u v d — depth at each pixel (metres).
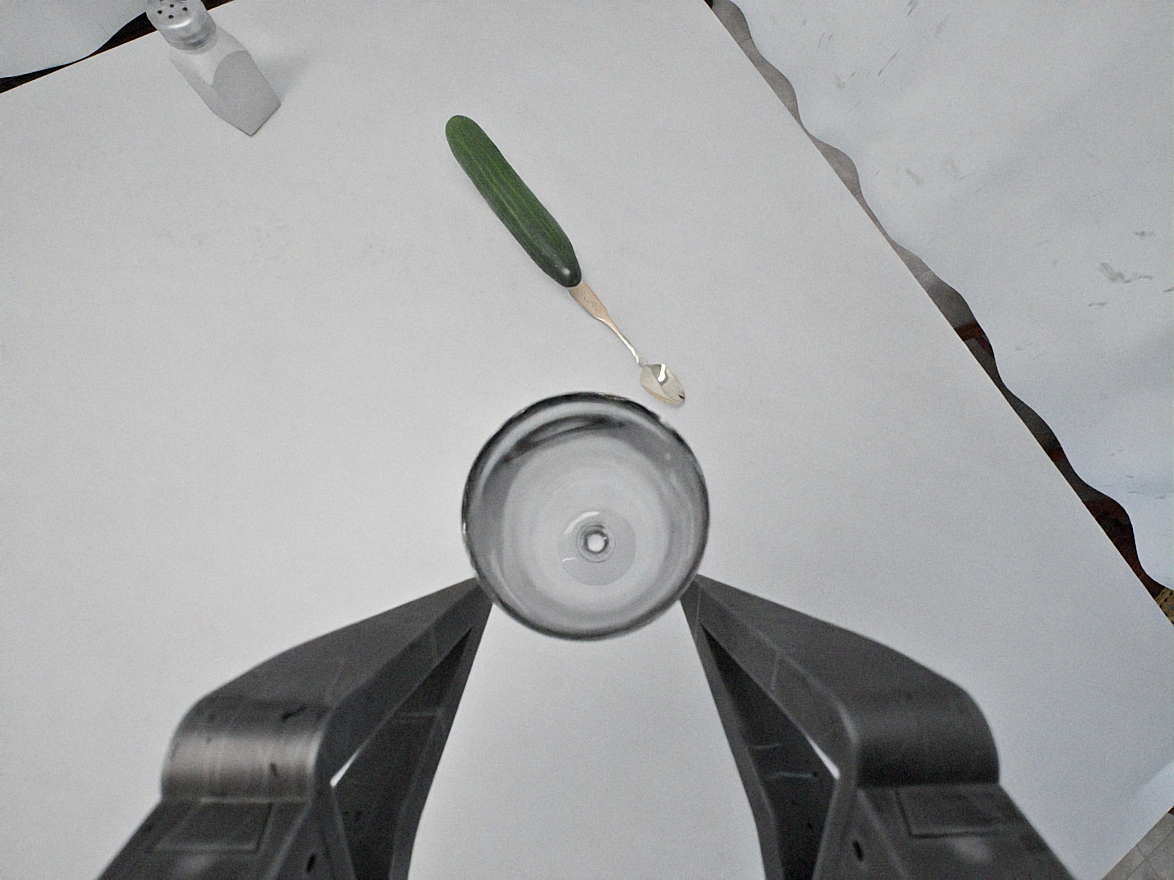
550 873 0.372
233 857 0.055
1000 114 0.364
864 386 0.466
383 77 0.480
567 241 0.429
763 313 0.470
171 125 0.452
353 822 0.086
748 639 0.095
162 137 0.449
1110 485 0.452
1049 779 0.416
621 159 0.486
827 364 0.466
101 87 0.453
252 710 0.065
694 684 0.405
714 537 0.428
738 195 0.491
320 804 0.063
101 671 0.370
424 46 0.490
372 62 0.482
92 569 0.381
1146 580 0.846
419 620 0.098
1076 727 0.426
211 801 0.061
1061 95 0.329
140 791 0.358
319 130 0.464
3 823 0.347
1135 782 0.422
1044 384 0.447
